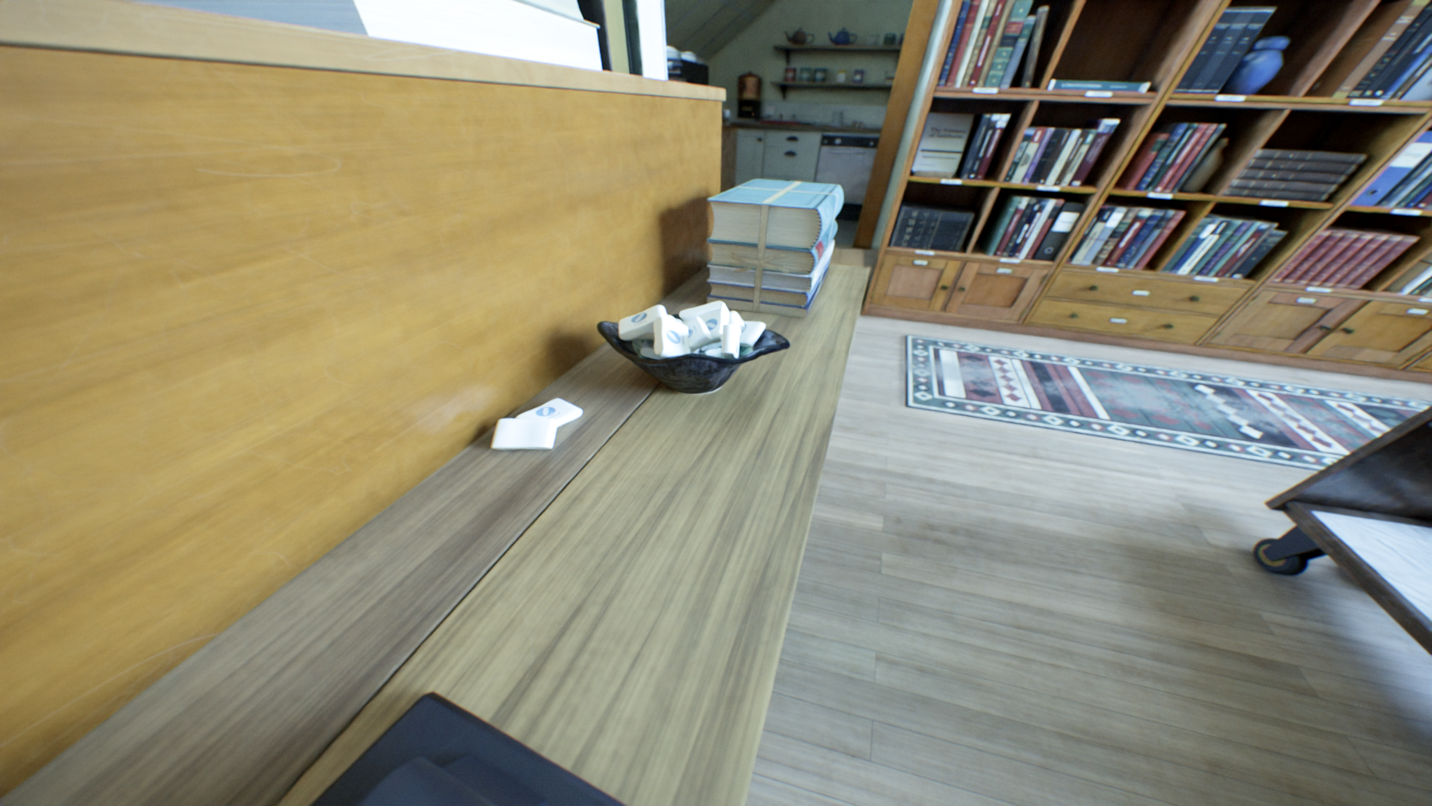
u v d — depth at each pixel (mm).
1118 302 1925
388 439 270
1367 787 702
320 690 194
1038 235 1835
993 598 956
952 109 1854
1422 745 754
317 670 201
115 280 155
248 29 169
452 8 274
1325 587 1009
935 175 1785
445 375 297
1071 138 1591
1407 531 915
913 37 2497
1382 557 857
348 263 223
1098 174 1697
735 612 231
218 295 181
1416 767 727
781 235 497
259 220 187
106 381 159
